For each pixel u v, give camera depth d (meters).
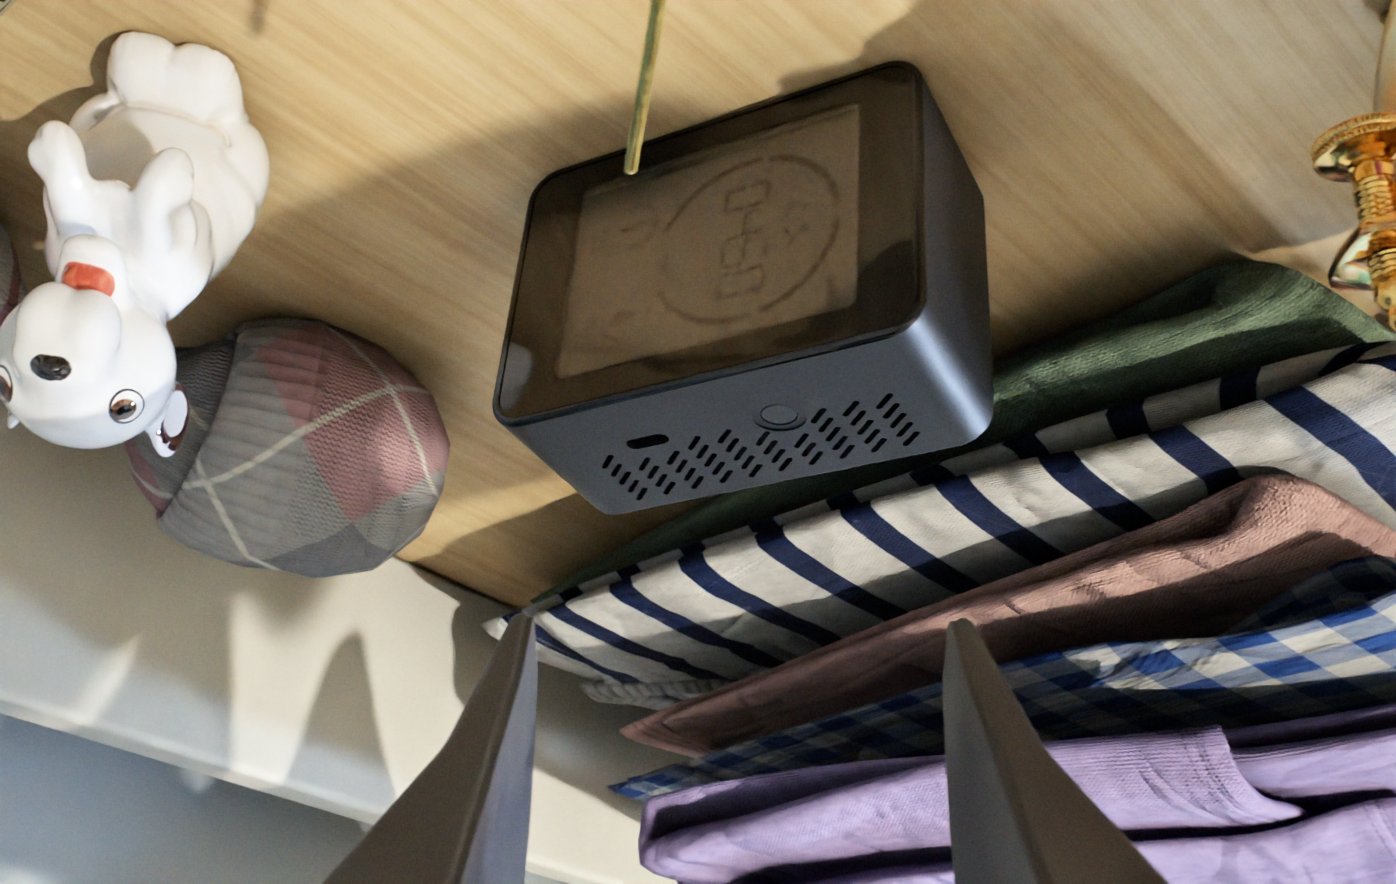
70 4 0.285
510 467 0.435
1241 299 0.310
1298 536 0.314
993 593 0.362
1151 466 0.323
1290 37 0.272
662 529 0.452
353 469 0.354
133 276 0.274
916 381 0.258
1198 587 0.336
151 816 0.437
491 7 0.279
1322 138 0.206
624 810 0.529
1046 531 0.357
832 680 0.413
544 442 0.285
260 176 0.303
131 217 0.265
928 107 0.276
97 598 0.409
